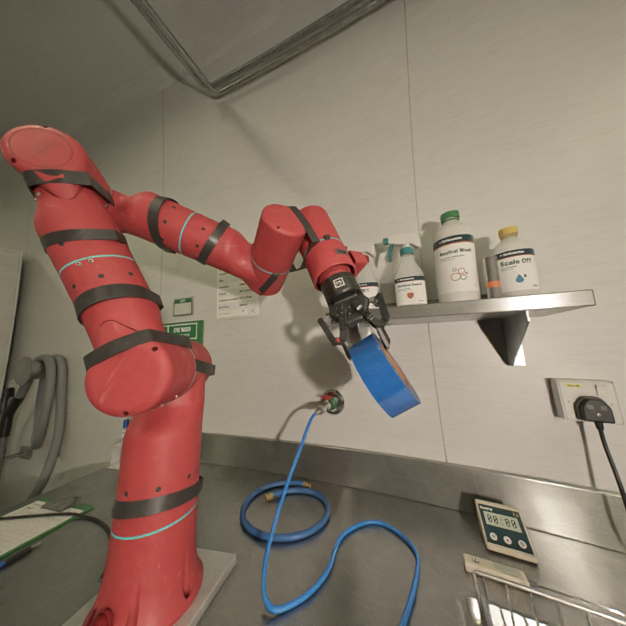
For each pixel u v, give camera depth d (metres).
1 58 1.324
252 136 1.105
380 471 0.735
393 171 0.846
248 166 1.096
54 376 1.325
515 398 0.657
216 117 1.201
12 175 1.881
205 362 0.530
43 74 1.379
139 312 0.431
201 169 1.205
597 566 0.525
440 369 0.724
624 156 0.643
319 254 0.514
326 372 0.851
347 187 0.904
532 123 0.718
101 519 0.704
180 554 0.446
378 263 0.827
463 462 0.682
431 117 0.821
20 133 0.437
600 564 0.530
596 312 0.623
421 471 0.697
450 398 0.707
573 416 0.591
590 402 0.568
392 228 0.824
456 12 0.834
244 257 0.583
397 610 0.433
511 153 0.726
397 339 0.776
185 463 0.462
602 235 0.637
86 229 0.432
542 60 0.730
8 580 0.556
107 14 1.151
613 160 0.649
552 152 0.693
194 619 0.423
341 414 0.816
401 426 0.745
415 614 0.428
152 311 0.450
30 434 1.440
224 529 0.621
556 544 0.570
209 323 1.079
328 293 0.494
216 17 1.149
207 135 1.212
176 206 0.553
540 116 0.714
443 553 0.536
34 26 1.203
